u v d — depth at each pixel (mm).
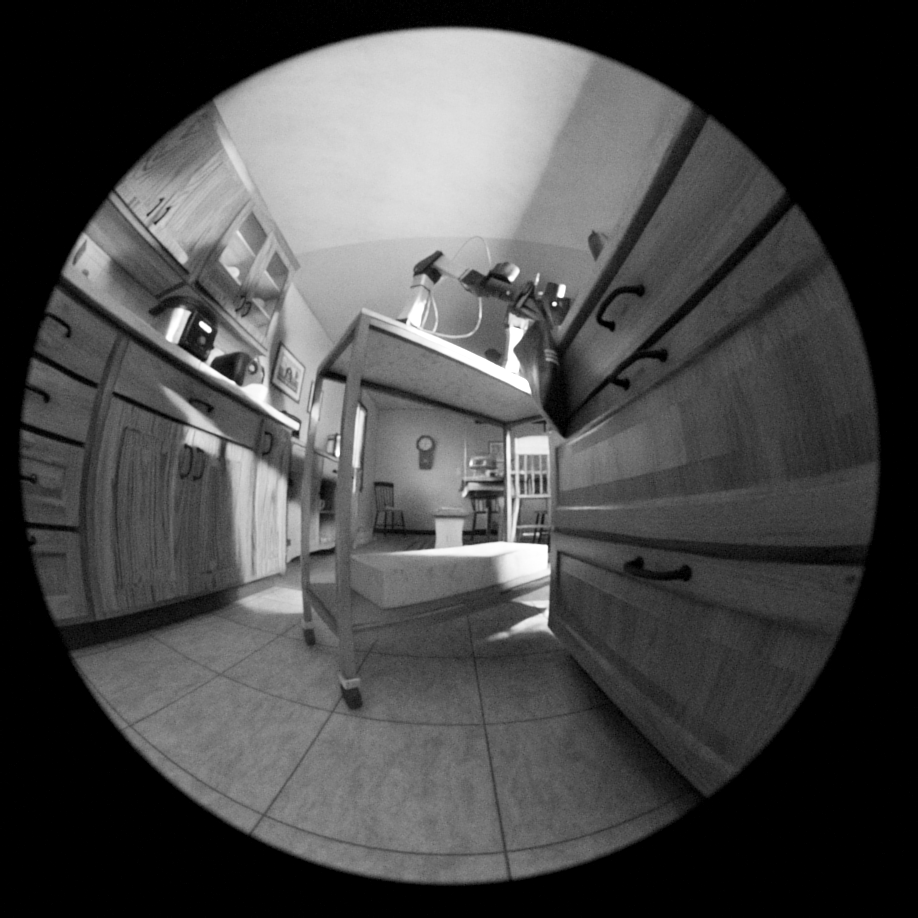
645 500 355
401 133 911
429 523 5270
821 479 88
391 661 712
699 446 243
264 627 788
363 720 422
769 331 129
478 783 258
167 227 516
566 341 642
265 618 867
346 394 592
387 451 5526
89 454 318
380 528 5243
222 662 490
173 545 596
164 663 359
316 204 1351
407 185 1306
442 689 575
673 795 112
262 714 354
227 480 901
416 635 920
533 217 1537
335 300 2458
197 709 276
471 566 829
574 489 610
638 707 249
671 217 204
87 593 244
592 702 451
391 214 1543
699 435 243
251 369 1237
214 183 628
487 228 1683
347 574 524
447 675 647
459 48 343
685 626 224
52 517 179
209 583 732
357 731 382
